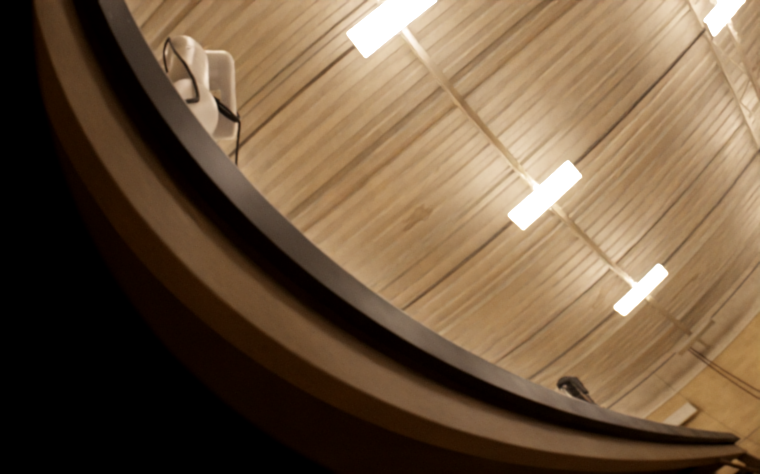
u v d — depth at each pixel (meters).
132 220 0.141
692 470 0.648
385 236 6.518
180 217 0.196
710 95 9.798
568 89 8.086
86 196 0.178
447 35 7.056
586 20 8.153
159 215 0.170
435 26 6.963
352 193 6.320
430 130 6.903
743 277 10.883
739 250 10.760
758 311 9.451
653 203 9.147
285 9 5.826
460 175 7.138
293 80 5.891
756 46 10.447
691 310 10.220
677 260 9.639
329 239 6.059
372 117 6.468
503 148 6.362
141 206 0.155
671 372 9.079
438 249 6.947
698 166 9.720
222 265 0.204
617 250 8.797
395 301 6.536
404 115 6.704
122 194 0.141
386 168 6.562
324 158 6.095
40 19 0.105
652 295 9.260
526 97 7.659
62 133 0.110
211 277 0.179
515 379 0.411
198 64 0.577
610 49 8.472
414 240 6.800
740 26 10.191
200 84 0.507
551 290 8.021
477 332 7.322
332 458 0.265
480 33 7.308
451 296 7.090
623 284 8.889
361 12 6.421
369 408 0.208
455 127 7.143
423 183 6.844
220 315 0.165
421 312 6.755
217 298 0.168
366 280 6.358
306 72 5.988
